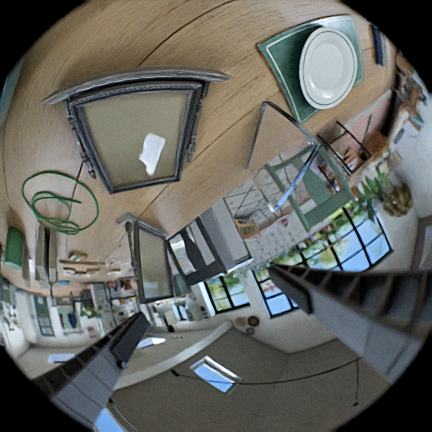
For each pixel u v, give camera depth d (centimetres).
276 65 14.3
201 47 10.9
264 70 15.4
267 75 16.3
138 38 7.3
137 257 32.4
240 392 176.0
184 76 11.4
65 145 13.8
